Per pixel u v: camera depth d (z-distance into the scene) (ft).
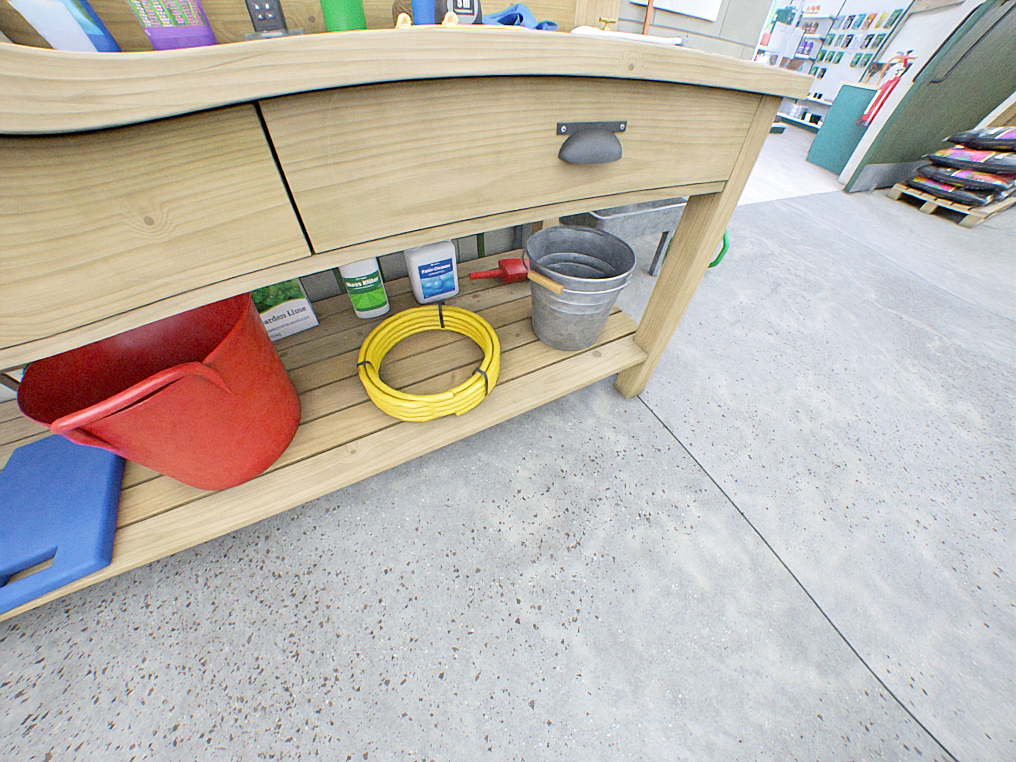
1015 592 2.073
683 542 2.435
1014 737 1.626
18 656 1.751
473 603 2.167
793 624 2.012
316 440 2.233
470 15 1.415
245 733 1.598
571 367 2.729
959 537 2.330
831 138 10.343
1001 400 3.409
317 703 1.739
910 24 13.371
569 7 2.390
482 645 2.004
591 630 2.063
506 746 1.649
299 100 0.746
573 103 1.067
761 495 2.672
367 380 2.310
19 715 1.599
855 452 2.931
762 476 2.789
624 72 0.983
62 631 1.832
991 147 7.636
